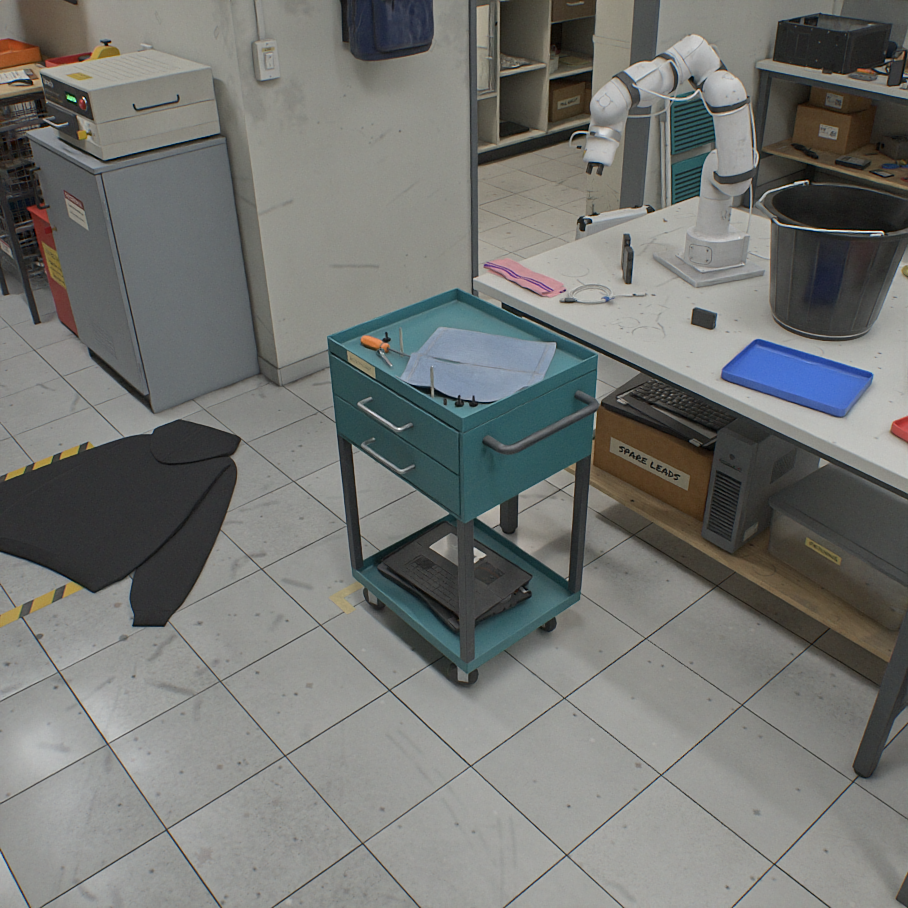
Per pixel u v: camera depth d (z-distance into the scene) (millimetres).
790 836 1963
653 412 2591
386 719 2248
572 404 2028
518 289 2325
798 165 5317
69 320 3908
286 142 3150
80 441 3270
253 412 3406
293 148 3177
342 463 2284
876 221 2117
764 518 2465
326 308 3557
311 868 1927
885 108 4899
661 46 4154
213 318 3405
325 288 3515
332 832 1996
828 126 4812
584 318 2188
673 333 2119
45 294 4295
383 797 2067
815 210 2167
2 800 2065
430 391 1959
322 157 3267
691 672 2351
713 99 2071
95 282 3299
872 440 1753
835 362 1958
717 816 2009
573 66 5961
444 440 1889
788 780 2079
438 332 2171
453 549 2512
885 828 1970
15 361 3766
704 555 2716
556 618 2518
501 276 2388
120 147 2926
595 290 2313
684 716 2237
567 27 6288
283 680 2354
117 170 2945
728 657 2389
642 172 4417
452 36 3405
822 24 4751
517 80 5908
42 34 4116
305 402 3457
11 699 2309
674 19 4135
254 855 1953
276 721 2247
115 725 2241
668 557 2712
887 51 4683
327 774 2120
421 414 1918
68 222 3283
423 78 3401
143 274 3154
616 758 2142
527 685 2328
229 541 2807
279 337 3471
